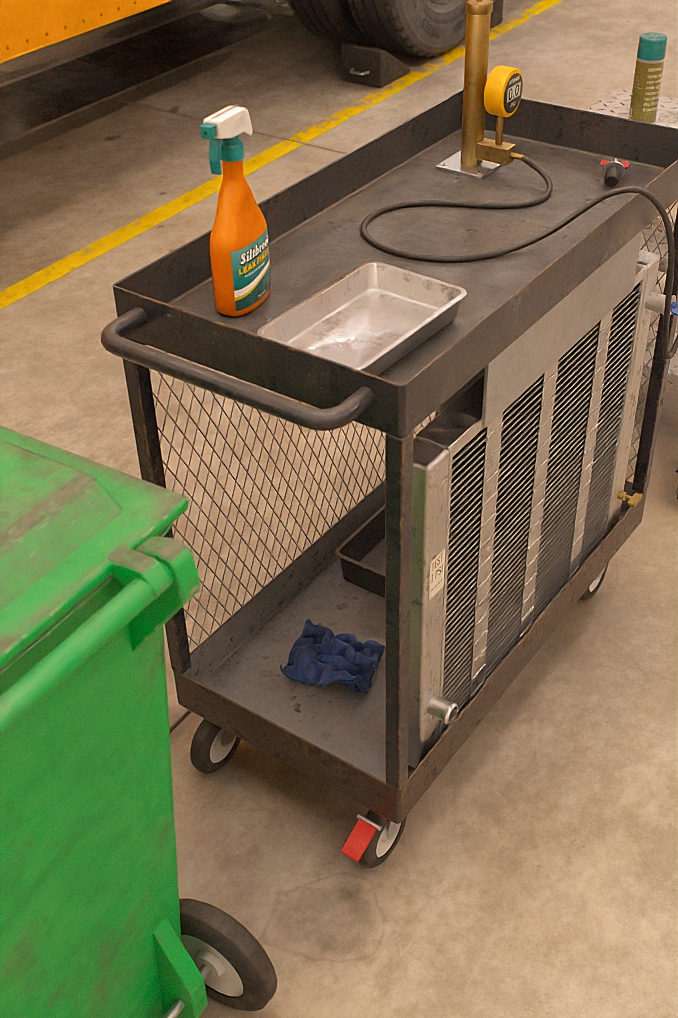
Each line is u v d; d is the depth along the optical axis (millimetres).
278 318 1539
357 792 1854
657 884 1918
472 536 1741
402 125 2008
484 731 2180
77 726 1241
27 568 1131
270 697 2049
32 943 1322
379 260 1756
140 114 4822
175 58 5393
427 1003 1765
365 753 1946
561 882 1924
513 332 1550
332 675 2032
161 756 1430
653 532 2628
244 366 1485
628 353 2050
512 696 2247
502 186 1962
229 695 2055
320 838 2001
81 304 3537
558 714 2209
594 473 2120
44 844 1269
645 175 1984
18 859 1235
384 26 4993
